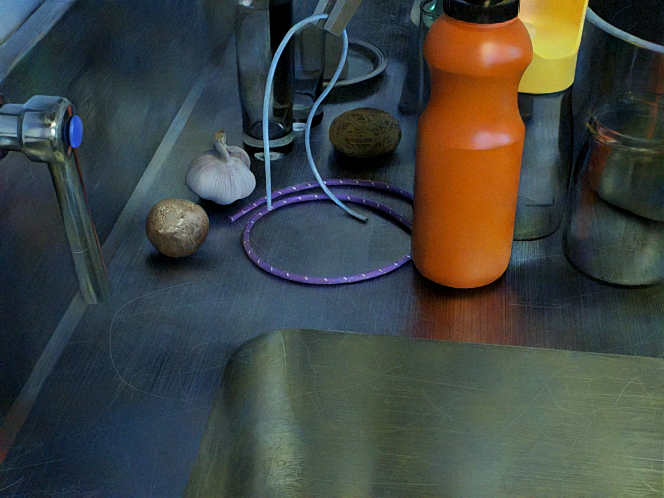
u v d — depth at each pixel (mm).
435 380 755
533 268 809
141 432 659
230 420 737
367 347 747
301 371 766
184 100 1031
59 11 701
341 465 811
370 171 933
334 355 755
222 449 716
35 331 695
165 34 947
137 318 755
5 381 652
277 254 824
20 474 629
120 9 818
